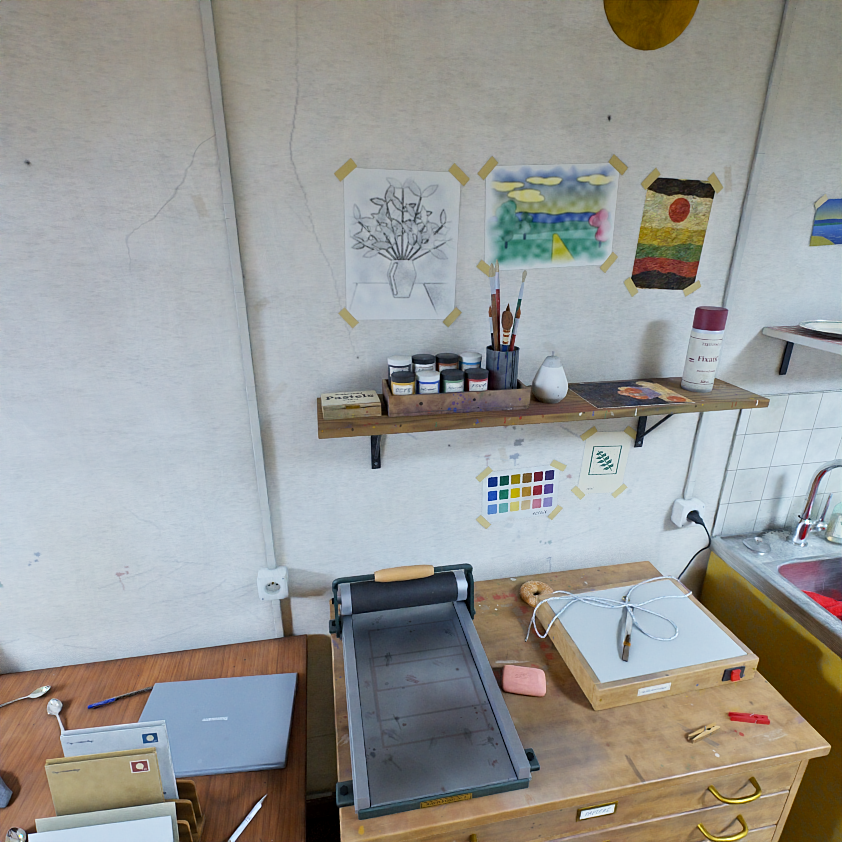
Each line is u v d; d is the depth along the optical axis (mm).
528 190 1120
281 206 1047
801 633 1281
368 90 1004
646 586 1346
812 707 1265
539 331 1240
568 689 1126
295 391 1185
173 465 1194
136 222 1012
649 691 1084
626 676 1082
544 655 1213
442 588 1260
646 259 1223
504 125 1068
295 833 955
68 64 909
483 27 1001
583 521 1462
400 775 920
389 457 1285
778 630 1348
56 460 1143
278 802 1005
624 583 1356
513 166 1098
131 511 1215
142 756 840
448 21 988
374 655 1172
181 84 948
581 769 962
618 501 1460
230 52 944
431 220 1106
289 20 943
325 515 1310
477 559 1443
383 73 998
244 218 1043
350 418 1071
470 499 1370
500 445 1329
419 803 885
